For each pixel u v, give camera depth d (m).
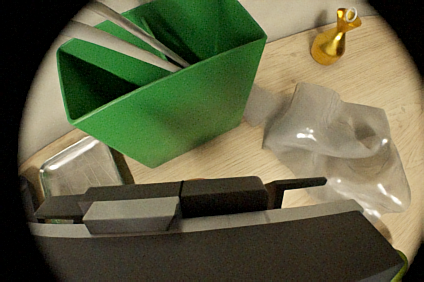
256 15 0.254
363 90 0.316
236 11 0.141
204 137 0.247
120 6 0.154
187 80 0.126
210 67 0.126
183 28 0.168
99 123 0.116
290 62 0.317
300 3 0.267
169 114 0.153
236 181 0.053
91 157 0.252
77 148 0.246
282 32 0.320
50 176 0.239
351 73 0.323
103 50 0.144
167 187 0.051
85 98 0.140
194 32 0.179
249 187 0.051
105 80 0.173
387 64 0.340
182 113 0.163
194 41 0.189
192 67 0.117
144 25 0.133
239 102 0.203
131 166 0.257
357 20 0.246
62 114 0.230
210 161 0.267
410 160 0.291
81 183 0.243
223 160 0.268
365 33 0.357
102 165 0.251
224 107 0.195
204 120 0.199
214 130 0.242
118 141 0.148
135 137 0.157
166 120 0.159
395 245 0.255
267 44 0.323
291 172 0.271
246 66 0.146
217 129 0.245
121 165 0.257
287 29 0.318
